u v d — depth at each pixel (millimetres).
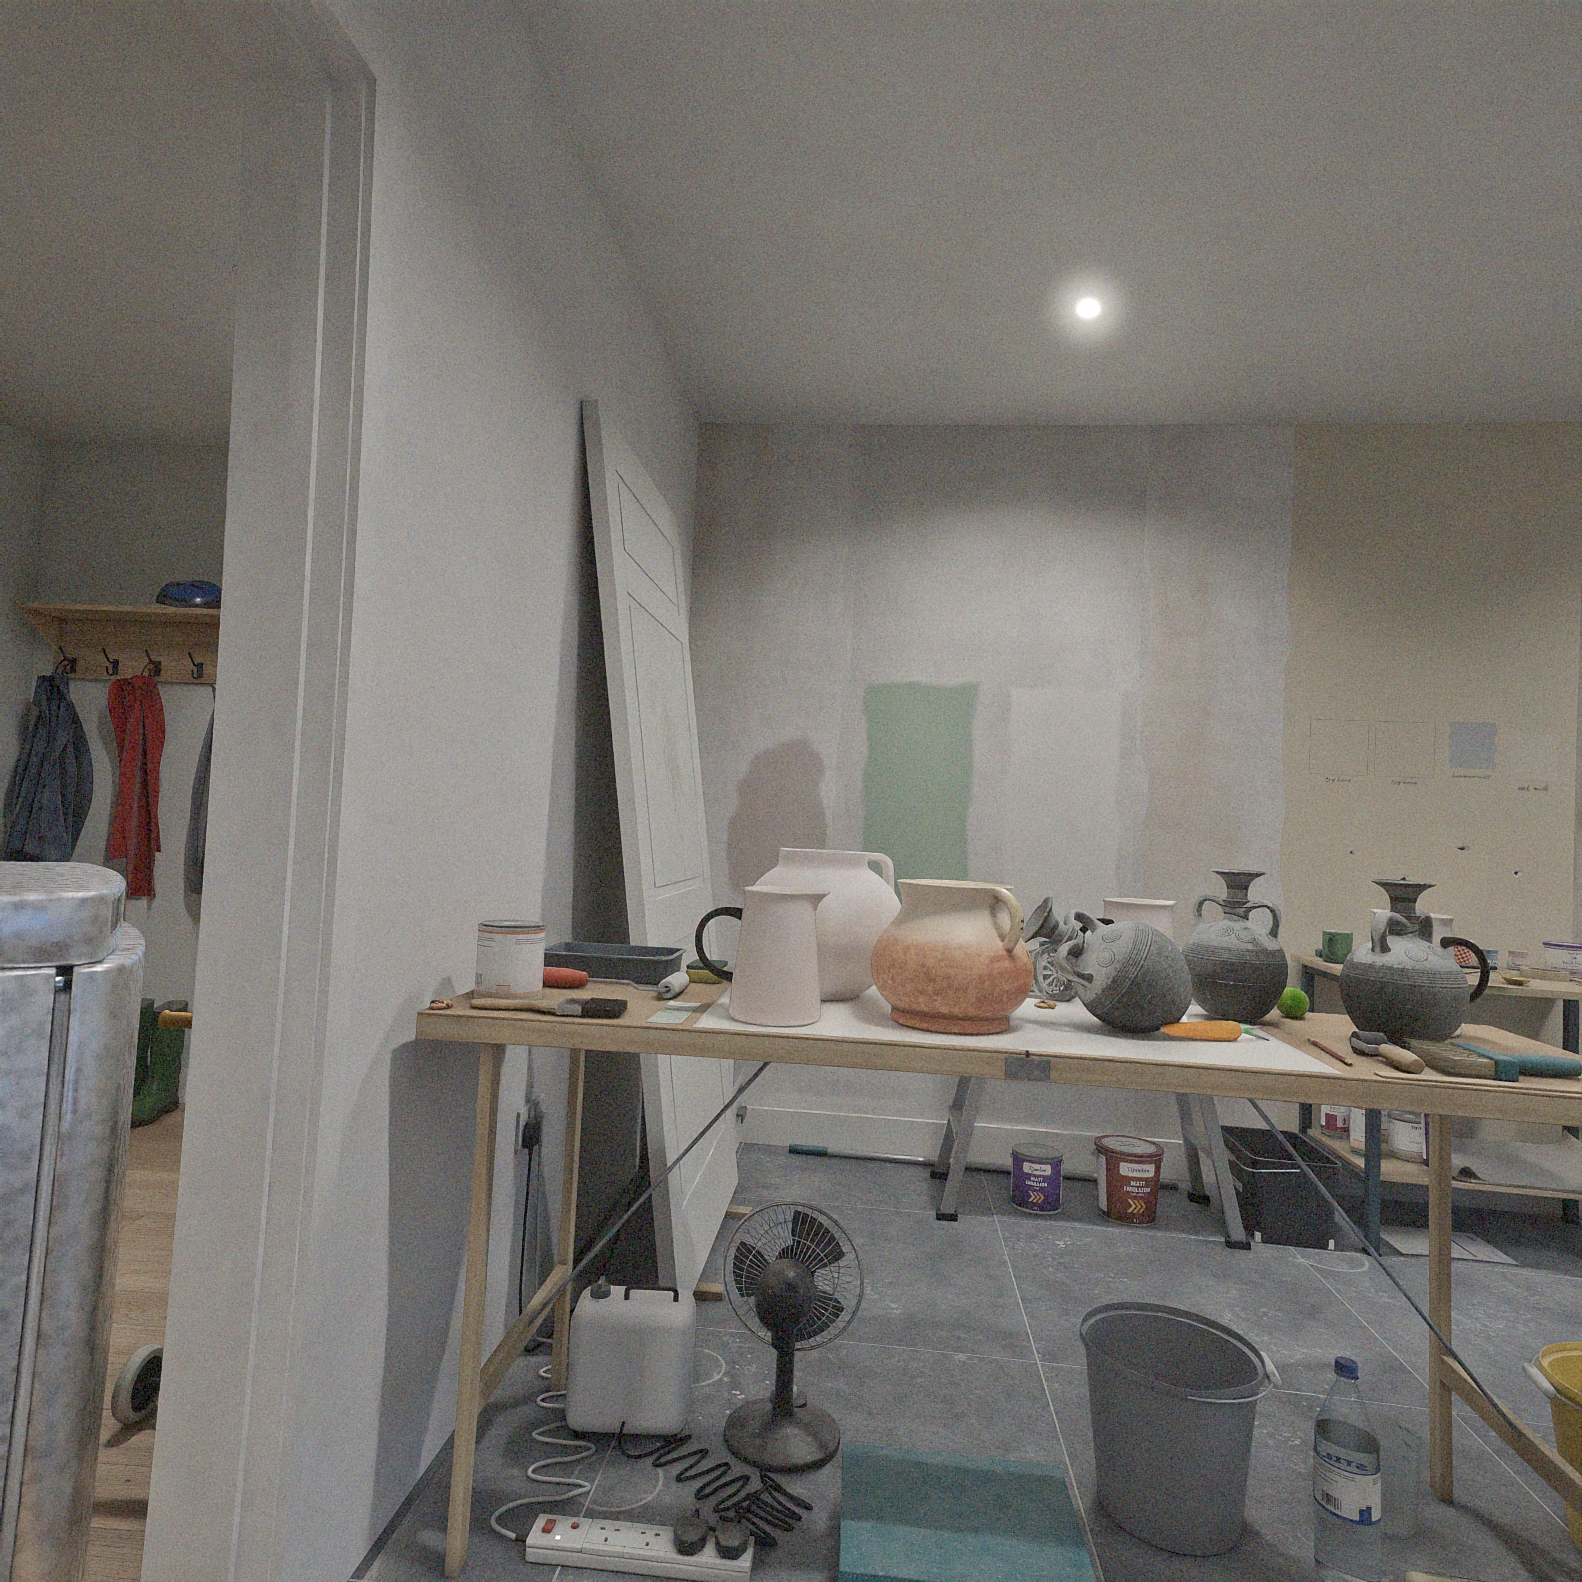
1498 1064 1455
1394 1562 1688
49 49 1906
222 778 1369
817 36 1913
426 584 1608
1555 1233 3196
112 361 3211
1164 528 3558
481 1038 1538
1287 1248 2929
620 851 2868
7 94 2035
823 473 3679
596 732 2579
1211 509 3546
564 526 2263
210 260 2578
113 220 2434
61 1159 1331
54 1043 1339
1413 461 3490
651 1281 2503
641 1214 2915
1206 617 3534
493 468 1855
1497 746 3432
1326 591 3500
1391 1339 2432
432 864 1672
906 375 3266
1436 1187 1879
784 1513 1696
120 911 1604
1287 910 3474
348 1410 1498
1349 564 3497
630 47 1962
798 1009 1554
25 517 3894
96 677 3901
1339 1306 2584
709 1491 1739
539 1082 2262
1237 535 3535
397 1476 1671
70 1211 1338
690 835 2926
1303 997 1868
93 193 2334
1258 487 3534
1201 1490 1656
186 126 2083
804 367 3243
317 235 1370
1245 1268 2773
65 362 3244
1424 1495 1864
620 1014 1578
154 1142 3376
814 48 1941
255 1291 1328
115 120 2082
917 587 3632
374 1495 1596
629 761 2304
